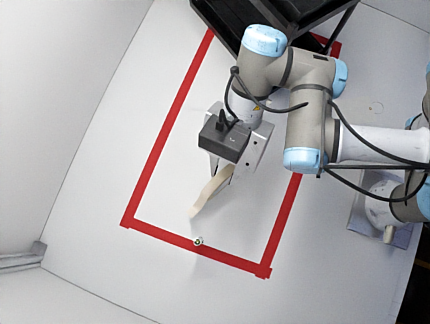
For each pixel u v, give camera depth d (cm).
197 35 84.0
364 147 38.6
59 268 71.0
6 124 48.9
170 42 83.6
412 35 84.2
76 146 76.3
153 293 69.7
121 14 72.8
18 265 61.9
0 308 42.5
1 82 44.2
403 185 61.0
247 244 72.0
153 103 79.7
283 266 70.7
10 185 55.3
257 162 53.1
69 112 67.6
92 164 76.5
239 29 82.5
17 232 62.1
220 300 69.3
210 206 74.0
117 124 78.6
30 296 52.4
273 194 74.4
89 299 65.1
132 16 78.7
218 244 72.0
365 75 81.1
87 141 77.8
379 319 67.3
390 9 83.8
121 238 72.5
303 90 42.0
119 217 73.6
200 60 82.2
